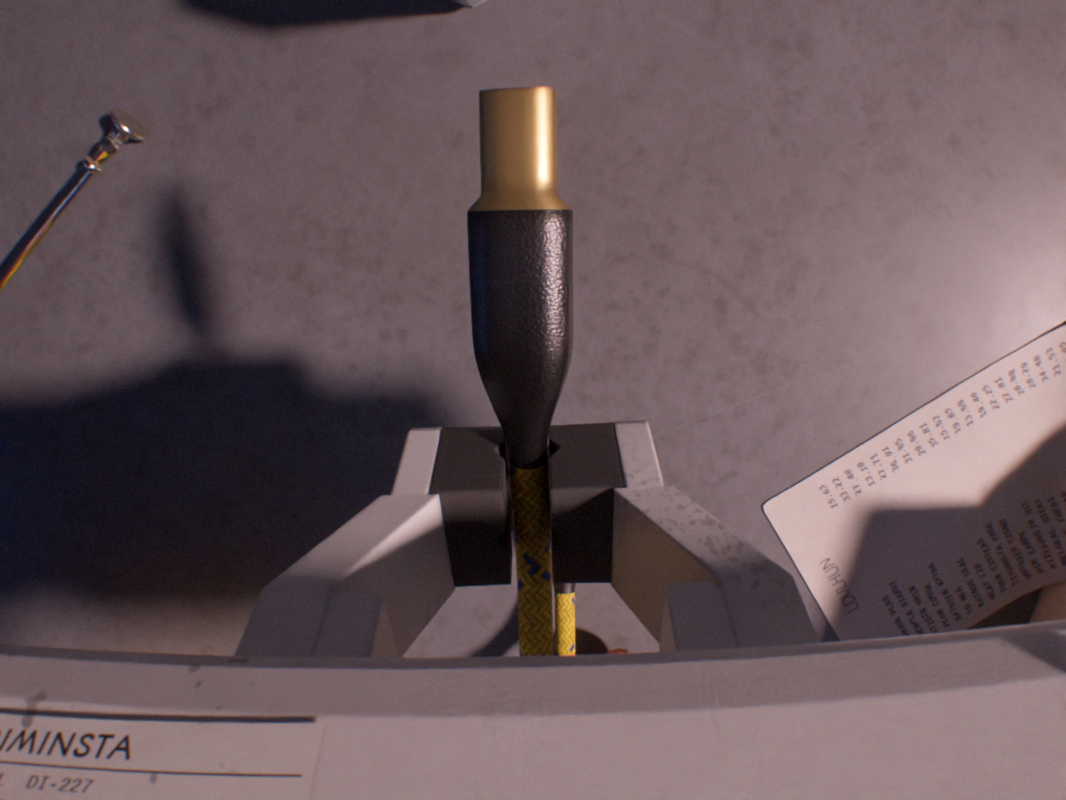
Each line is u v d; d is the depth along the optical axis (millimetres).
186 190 188
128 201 190
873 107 165
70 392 201
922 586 179
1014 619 178
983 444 172
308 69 179
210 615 206
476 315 81
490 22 172
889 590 181
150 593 208
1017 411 170
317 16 177
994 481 173
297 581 70
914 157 165
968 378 171
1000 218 165
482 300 80
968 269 167
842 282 172
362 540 75
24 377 202
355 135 180
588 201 176
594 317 180
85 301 196
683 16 167
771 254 173
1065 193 161
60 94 188
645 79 170
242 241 188
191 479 200
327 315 188
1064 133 159
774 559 184
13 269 190
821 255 171
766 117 168
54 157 191
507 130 75
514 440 88
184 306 193
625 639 192
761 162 170
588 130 173
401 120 178
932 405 173
